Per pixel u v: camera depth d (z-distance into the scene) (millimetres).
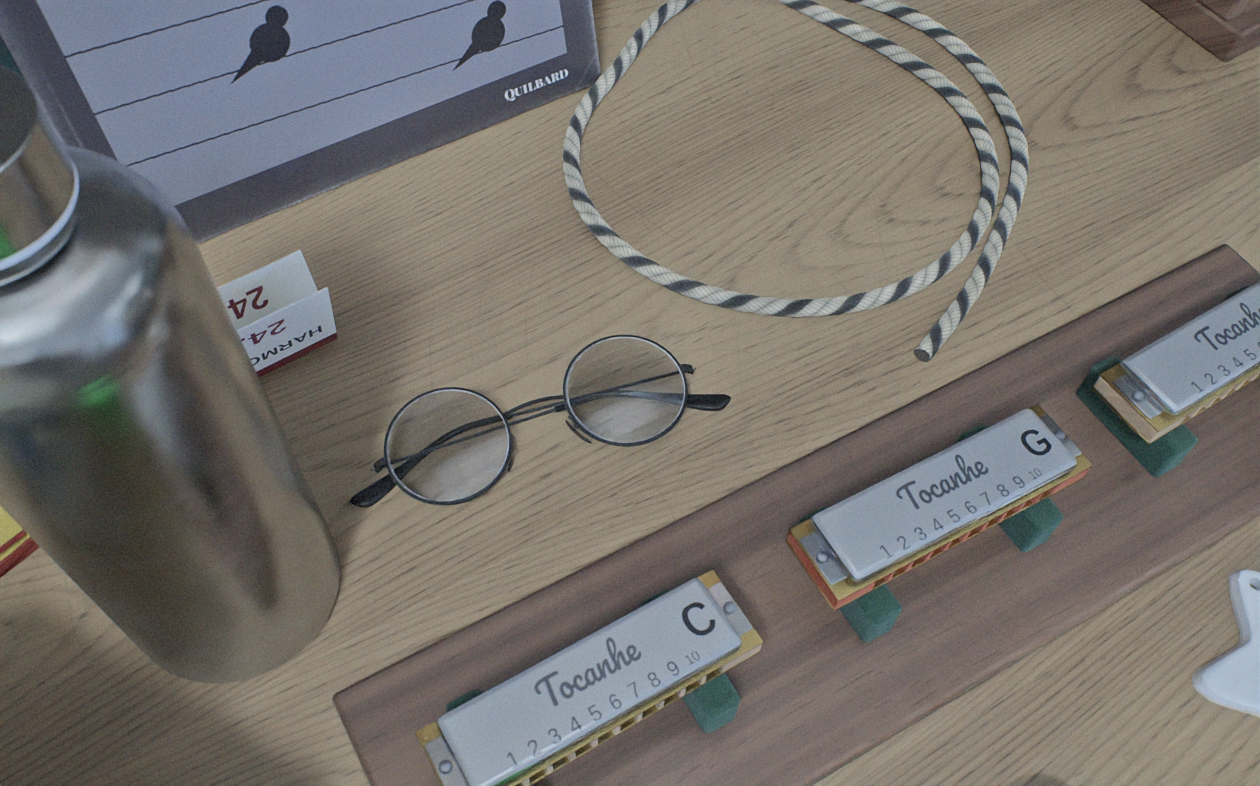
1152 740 376
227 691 380
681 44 557
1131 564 397
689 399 441
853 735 363
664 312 468
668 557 396
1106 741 375
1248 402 434
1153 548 400
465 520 415
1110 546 400
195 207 472
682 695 341
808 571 364
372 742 360
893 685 372
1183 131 529
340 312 465
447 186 504
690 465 429
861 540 356
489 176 507
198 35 429
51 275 234
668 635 338
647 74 545
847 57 553
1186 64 554
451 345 457
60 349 233
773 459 431
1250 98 542
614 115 529
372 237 487
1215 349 398
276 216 493
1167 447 401
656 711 340
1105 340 449
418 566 405
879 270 482
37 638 389
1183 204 505
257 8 435
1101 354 445
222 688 380
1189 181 512
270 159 476
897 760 371
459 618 395
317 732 373
